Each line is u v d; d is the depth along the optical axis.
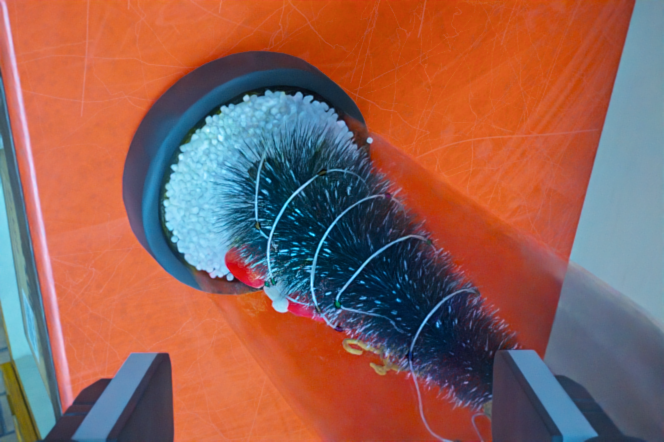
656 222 0.436
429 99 0.368
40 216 0.289
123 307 0.329
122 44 0.274
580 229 0.488
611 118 0.447
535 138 0.426
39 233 0.293
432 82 0.364
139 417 0.119
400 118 0.364
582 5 0.395
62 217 0.294
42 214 0.289
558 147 0.441
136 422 0.117
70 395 0.337
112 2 0.265
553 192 0.459
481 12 0.360
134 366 0.133
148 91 0.288
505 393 0.135
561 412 0.114
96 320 0.325
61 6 0.257
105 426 0.110
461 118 0.386
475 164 0.409
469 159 0.404
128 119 0.289
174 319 0.348
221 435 0.402
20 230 0.315
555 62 0.405
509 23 0.373
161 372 0.135
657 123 0.421
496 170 0.421
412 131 0.372
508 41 0.378
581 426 0.110
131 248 0.317
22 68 0.260
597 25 0.409
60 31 0.261
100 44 0.270
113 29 0.270
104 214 0.303
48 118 0.273
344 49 0.328
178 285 0.340
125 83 0.282
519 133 0.416
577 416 0.113
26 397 1.152
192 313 0.352
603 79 0.433
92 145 0.287
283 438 0.431
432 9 0.343
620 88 0.436
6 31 0.252
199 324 0.357
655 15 0.406
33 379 1.189
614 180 0.455
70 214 0.295
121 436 0.109
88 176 0.292
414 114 0.368
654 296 0.449
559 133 0.435
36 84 0.265
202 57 0.294
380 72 0.344
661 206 0.431
